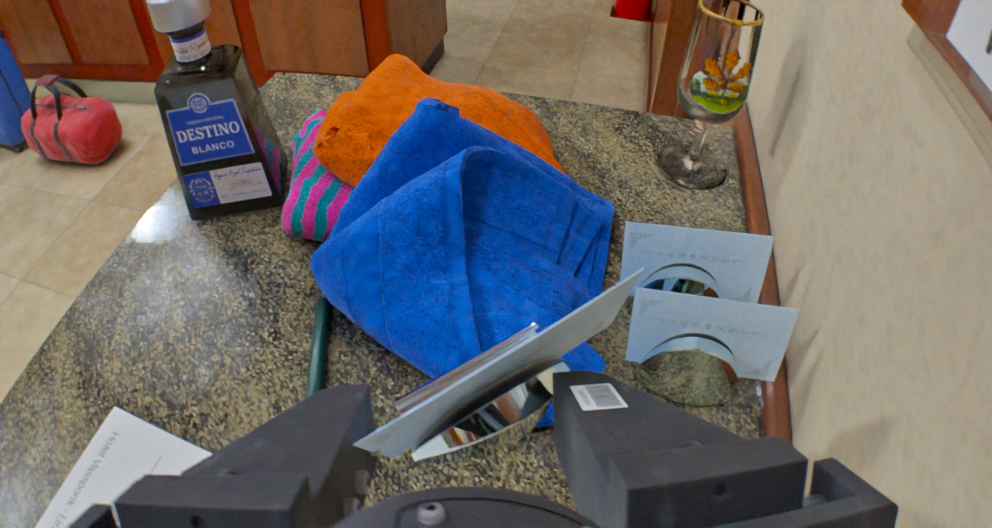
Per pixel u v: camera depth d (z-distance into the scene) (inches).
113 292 14.91
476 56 97.29
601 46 100.61
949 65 6.69
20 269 62.61
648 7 92.07
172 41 13.38
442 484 11.46
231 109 14.63
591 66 95.11
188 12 12.67
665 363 12.36
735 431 12.18
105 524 3.53
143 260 15.80
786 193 15.25
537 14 110.30
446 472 11.65
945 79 7.44
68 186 74.36
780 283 14.65
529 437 12.22
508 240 14.62
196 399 12.66
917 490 6.60
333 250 13.56
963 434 5.90
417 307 12.95
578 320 6.44
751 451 3.79
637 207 17.37
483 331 12.82
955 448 6.00
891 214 8.98
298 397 12.82
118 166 77.30
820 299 11.72
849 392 9.48
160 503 3.34
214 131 14.93
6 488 10.55
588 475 4.77
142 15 77.01
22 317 57.20
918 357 7.40
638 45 101.38
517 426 6.76
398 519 2.67
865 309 9.48
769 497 3.56
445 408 6.40
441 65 95.06
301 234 15.64
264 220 16.97
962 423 5.98
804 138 14.22
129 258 15.85
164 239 16.42
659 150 19.42
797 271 13.48
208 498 3.46
